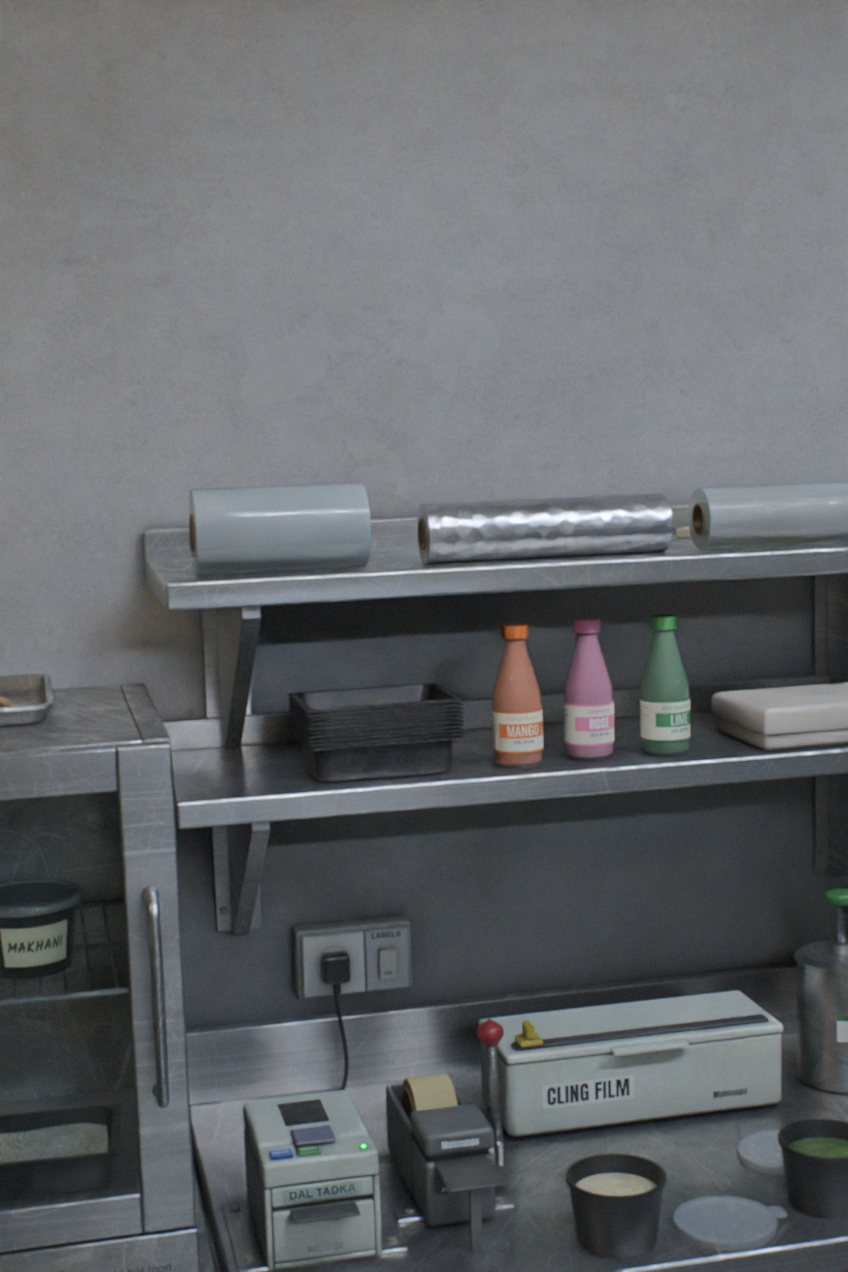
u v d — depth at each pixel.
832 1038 2.307
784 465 2.461
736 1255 1.891
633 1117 2.226
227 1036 2.346
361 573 2.007
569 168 2.342
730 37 2.371
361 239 2.290
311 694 2.162
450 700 2.071
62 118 2.189
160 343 2.248
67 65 2.183
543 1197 2.041
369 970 2.360
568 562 2.061
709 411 2.427
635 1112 2.226
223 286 2.257
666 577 2.090
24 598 2.246
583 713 2.135
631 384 2.397
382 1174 2.116
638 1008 2.335
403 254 2.305
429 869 2.411
